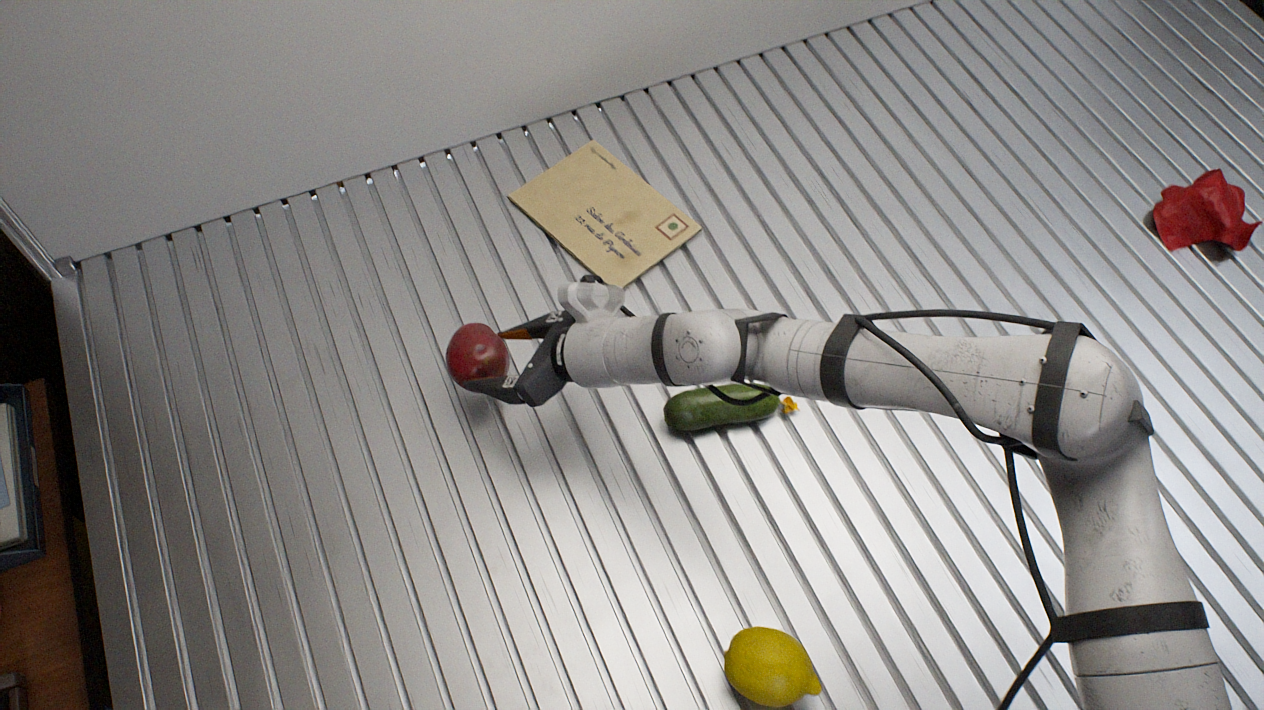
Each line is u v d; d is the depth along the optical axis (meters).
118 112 1.135
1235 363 1.215
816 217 1.336
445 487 1.114
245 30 1.119
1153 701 0.616
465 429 1.168
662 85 1.474
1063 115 1.457
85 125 1.131
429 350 1.214
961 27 1.551
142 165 1.207
